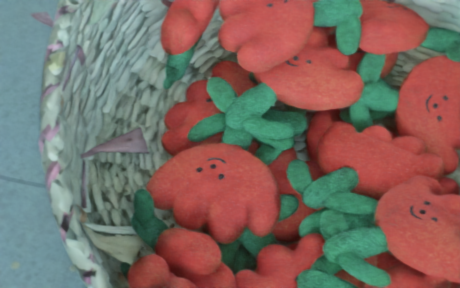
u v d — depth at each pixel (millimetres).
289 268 499
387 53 570
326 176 523
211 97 557
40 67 623
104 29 572
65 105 545
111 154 592
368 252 481
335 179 520
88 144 591
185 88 618
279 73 549
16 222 572
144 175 588
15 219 573
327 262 487
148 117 606
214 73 603
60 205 438
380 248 483
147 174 588
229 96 554
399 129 574
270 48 533
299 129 565
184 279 476
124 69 615
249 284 499
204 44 637
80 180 580
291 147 549
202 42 636
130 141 593
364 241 480
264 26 540
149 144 598
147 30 615
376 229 487
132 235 569
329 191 516
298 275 495
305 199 516
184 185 527
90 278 423
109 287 423
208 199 523
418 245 471
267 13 544
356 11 563
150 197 520
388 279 466
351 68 598
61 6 489
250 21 544
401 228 479
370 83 577
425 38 582
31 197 580
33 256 563
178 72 607
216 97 555
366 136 553
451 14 619
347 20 560
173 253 493
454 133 572
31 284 555
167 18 551
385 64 605
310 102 544
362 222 523
